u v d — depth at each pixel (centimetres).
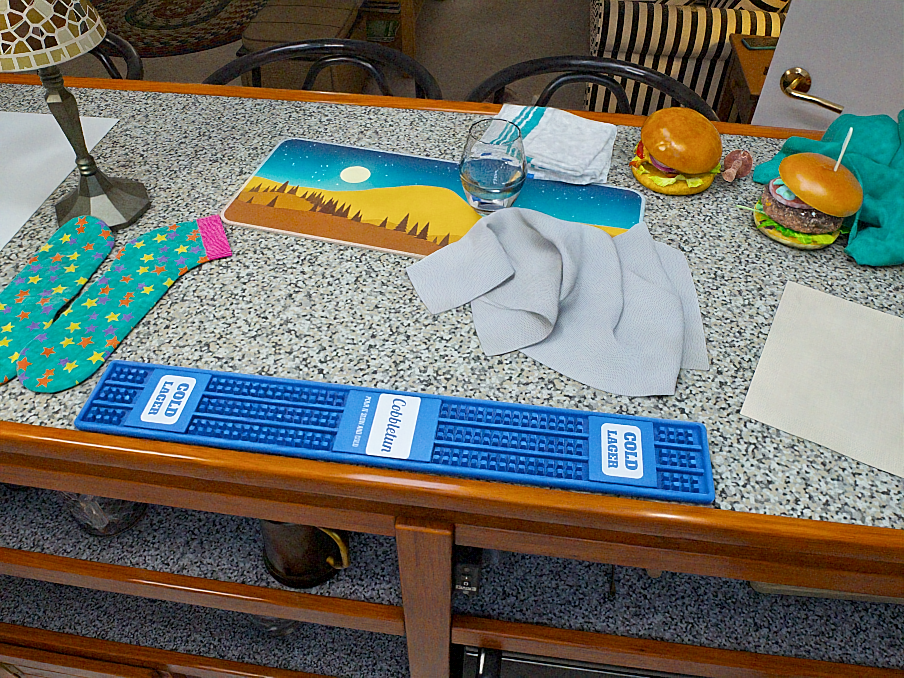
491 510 62.6
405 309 78.0
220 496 68.0
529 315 74.8
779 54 145.3
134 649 107.7
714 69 260.1
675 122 90.8
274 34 279.6
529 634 80.8
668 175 93.4
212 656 108.3
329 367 72.0
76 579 86.7
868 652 80.4
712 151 90.5
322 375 71.2
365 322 76.5
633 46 255.2
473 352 73.6
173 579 84.9
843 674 77.6
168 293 79.5
